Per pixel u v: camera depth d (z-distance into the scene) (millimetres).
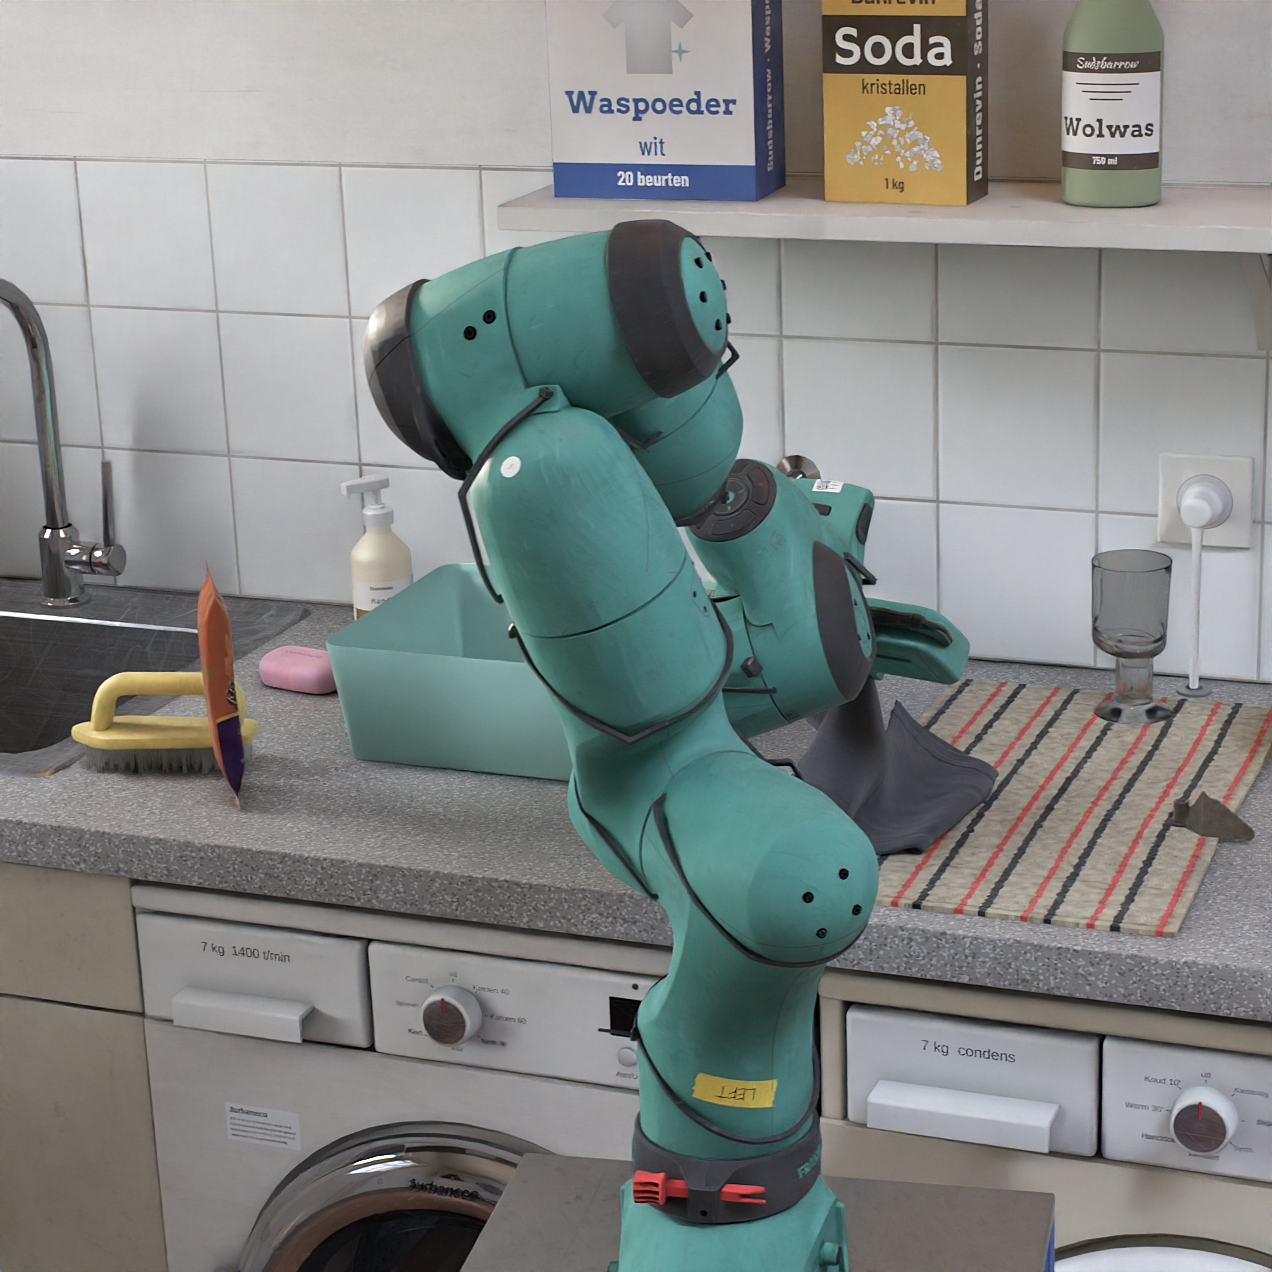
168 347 2937
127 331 2950
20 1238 2596
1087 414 2602
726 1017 1745
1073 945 2085
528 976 2294
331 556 2940
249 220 2859
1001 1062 2161
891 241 2427
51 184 2931
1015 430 2631
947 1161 2208
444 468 1688
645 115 2525
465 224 2773
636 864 1761
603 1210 2014
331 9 2764
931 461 2670
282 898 2378
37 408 2924
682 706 1676
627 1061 2278
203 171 2862
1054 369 2601
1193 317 2540
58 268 2958
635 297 1626
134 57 2858
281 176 2831
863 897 1688
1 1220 2598
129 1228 2545
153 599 2993
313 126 2808
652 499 1650
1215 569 2601
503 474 1619
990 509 2663
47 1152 2553
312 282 2854
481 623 2695
